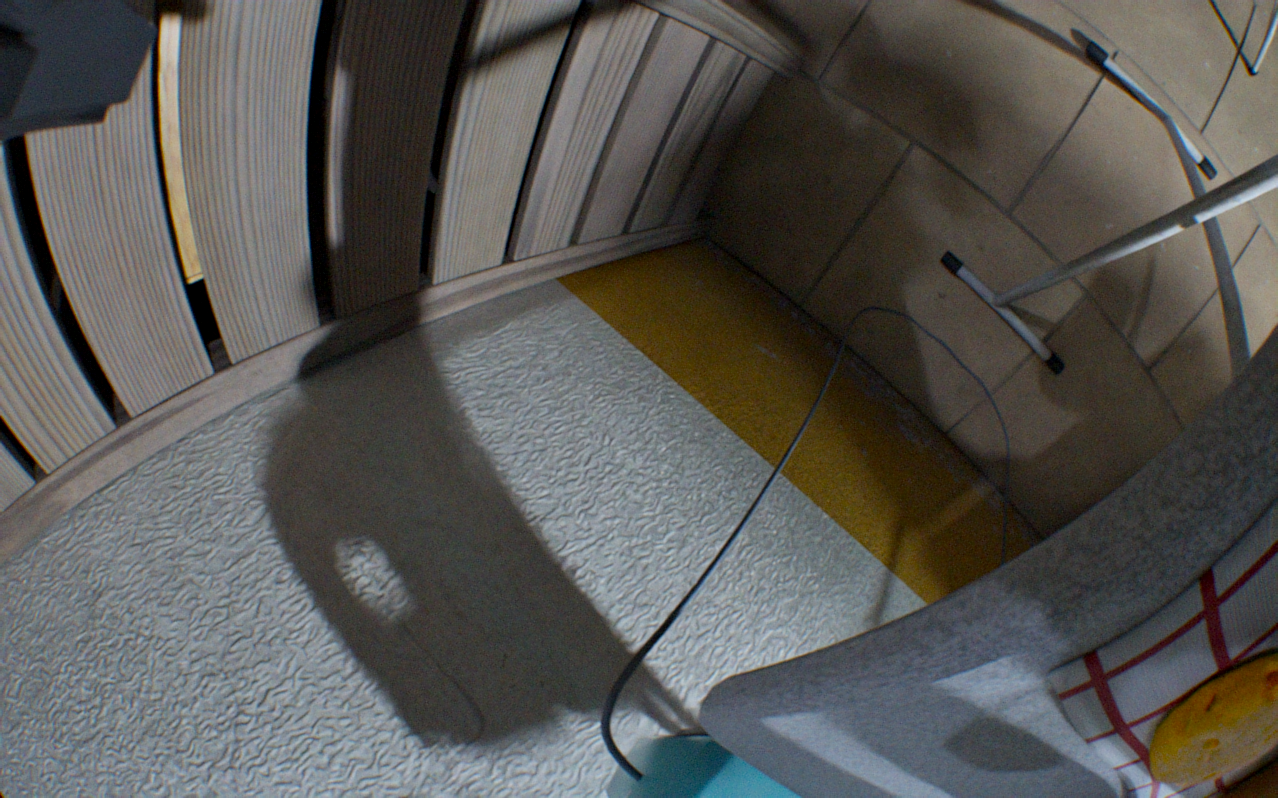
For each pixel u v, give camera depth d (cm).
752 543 48.2
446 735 24.2
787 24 67.1
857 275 84.6
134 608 15.3
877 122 68.1
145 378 20.2
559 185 51.6
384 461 37.2
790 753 14.6
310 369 38.2
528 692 29.3
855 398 79.4
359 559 30.4
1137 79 31.3
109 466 18.3
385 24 20.8
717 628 39.5
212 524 24.5
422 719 24.2
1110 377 57.7
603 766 26.9
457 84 31.3
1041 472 73.8
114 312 15.1
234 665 18.9
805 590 46.3
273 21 13.8
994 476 81.5
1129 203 43.8
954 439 85.0
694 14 42.4
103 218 11.0
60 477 12.5
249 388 32.0
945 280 73.9
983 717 8.0
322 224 52.4
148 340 19.2
